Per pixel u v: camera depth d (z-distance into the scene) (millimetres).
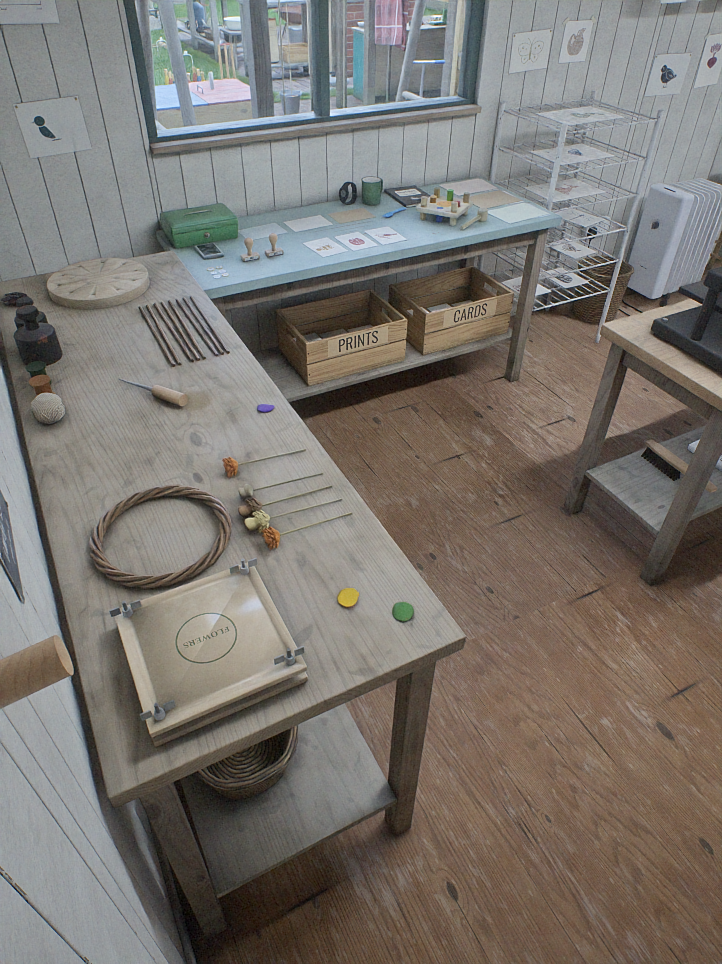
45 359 1715
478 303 2893
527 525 2450
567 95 3011
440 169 2939
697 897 1543
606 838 1638
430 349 2925
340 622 1124
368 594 1169
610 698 1924
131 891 945
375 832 1646
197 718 975
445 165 2939
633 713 1889
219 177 2528
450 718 1874
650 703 1913
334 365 2734
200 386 1659
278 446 1481
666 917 1512
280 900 1533
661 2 2797
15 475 1218
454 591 2216
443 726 1856
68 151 2249
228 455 1456
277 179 2634
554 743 1821
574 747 1813
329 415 2959
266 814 1468
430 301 3166
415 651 1082
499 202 2772
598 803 1701
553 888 1555
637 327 2022
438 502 2540
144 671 1002
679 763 1781
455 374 3218
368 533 1281
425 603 1155
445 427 2897
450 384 3152
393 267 2488
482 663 2009
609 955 1457
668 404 3038
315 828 1447
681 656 2032
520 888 1555
